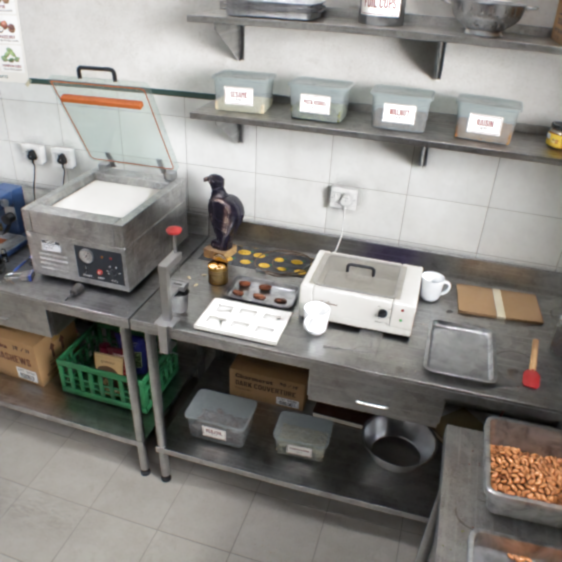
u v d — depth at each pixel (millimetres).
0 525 2105
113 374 2306
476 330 1882
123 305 1945
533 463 1355
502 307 2006
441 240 2156
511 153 1651
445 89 1878
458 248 2152
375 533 2160
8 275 2088
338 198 2152
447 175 2023
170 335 1857
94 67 1853
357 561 2051
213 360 2722
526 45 1493
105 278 1982
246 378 2437
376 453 2243
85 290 2019
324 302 1852
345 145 2080
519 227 2039
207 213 2406
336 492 2070
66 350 2428
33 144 2478
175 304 1895
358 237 2255
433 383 1649
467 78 1839
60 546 2046
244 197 2315
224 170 2279
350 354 1757
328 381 1770
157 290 2058
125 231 1872
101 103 1922
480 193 2020
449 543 1184
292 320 1908
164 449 2221
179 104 2190
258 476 2134
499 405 1613
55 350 2530
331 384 1772
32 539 2063
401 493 2074
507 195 1994
